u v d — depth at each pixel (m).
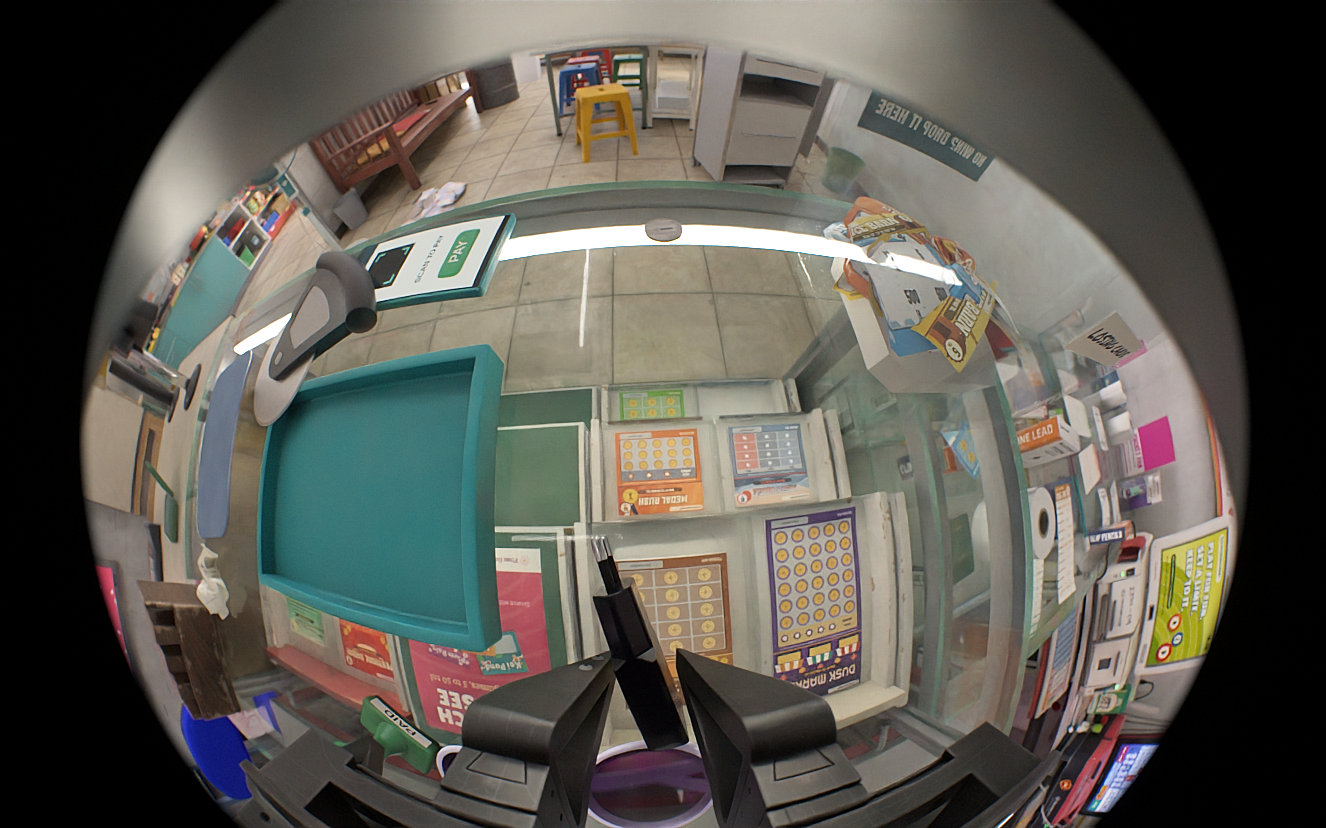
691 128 1.728
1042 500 0.178
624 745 0.092
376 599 0.110
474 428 0.124
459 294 0.159
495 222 0.175
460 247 0.167
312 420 0.133
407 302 0.158
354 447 0.131
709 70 0.915
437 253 0.167
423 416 0.138
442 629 0.102
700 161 1.447
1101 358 0.051
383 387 0.142
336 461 0.128
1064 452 0.200
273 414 0.116
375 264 0.166
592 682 0.074
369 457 0.130
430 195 1.394
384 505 0.124
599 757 0.087
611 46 1.053
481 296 0.164
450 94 1.587
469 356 0.134
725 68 0.824
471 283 0.159
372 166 1.177
